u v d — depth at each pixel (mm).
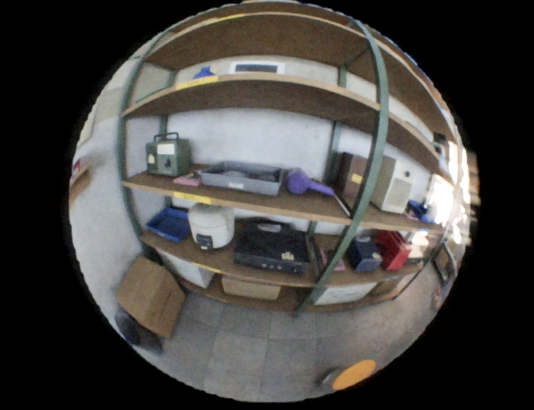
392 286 702
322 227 898
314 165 733
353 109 326
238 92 368
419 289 661
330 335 586
